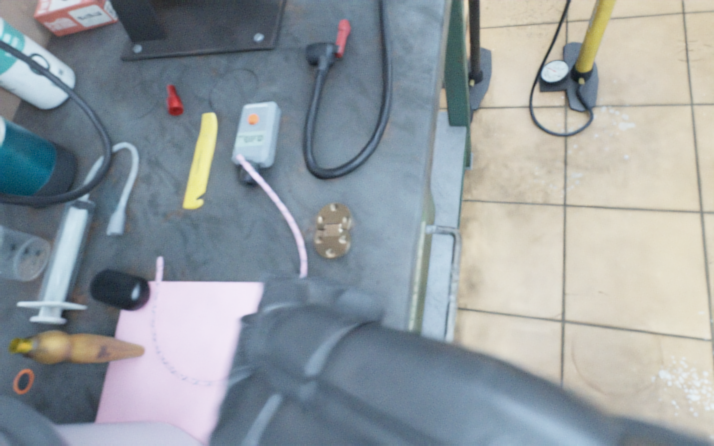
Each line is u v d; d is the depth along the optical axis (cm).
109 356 35.7
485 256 122.8
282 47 48.9
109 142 50.2
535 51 140.3
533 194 124.8
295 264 39.2
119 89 54.9
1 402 23.5
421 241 38.6
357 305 13.7
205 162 45.7
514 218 124.0
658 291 107.5
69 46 61.4
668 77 124.9
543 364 109.4
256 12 51.1
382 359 7.0
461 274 123.0
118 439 28.4
